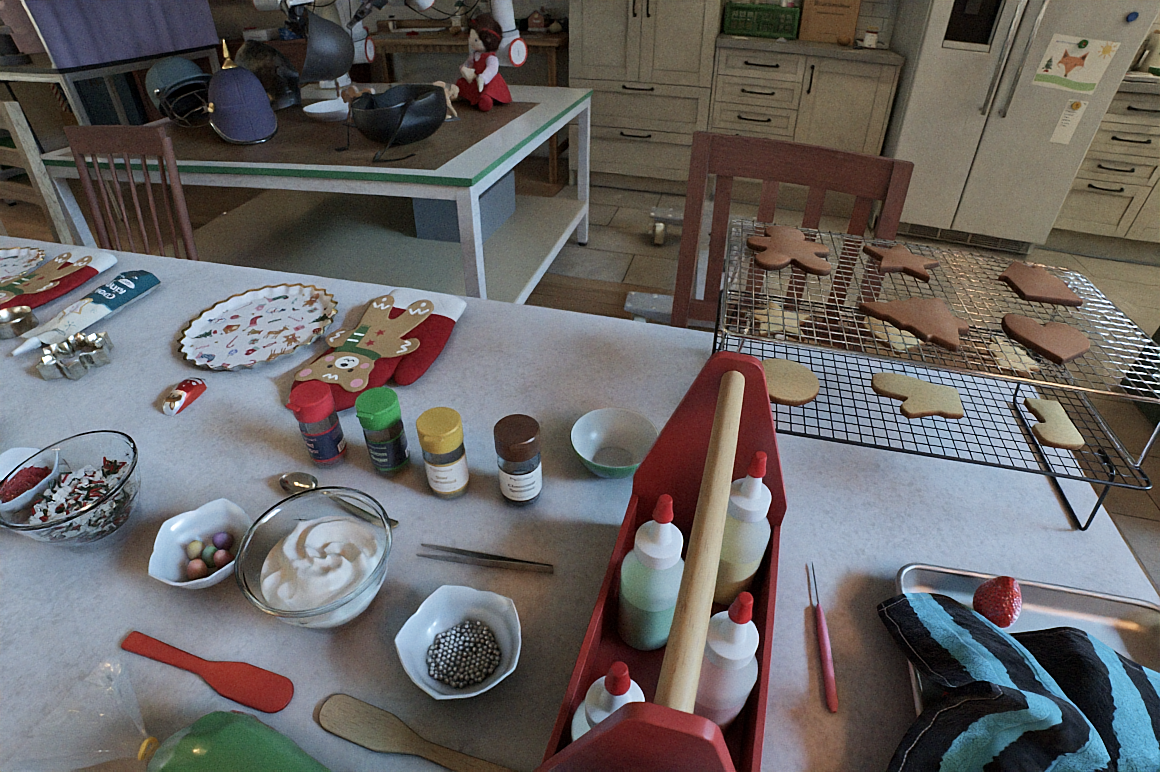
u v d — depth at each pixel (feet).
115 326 2.616
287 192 9.298
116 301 2.692
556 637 1.430
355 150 5.380
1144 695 1.127
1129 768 1.020
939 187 9.110
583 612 1.489
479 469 1.906
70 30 8.829
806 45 9.083
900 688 1.298
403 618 1.460
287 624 1.425
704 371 1.304
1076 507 1.749
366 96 5.272
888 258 1.845
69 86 9.058
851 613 1.472
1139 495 4.979
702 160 3.557
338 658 1.359
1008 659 1.175
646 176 11.041
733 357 1.266
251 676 1.292
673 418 1.406
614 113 10.529
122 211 5.110
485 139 5.621
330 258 7.159
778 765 1.169
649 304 6.784
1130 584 1.510
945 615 1.339
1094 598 1.406
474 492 1.825
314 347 2.473
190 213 10.764
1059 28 7.399
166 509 1.715
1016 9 7.292
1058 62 7.619
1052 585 1.425
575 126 10.833
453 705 1.279
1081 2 7.175
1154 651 1.347
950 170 8.908
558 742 1.064
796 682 1.324
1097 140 8.514
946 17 7.724
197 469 1.863
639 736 0.682
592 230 9.785
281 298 2.826
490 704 1.284
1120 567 1.557
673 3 9.179
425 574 1.573
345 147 5.386
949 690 1.115
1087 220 9.213
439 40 10.422
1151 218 8.901
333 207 8.648
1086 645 1.191
